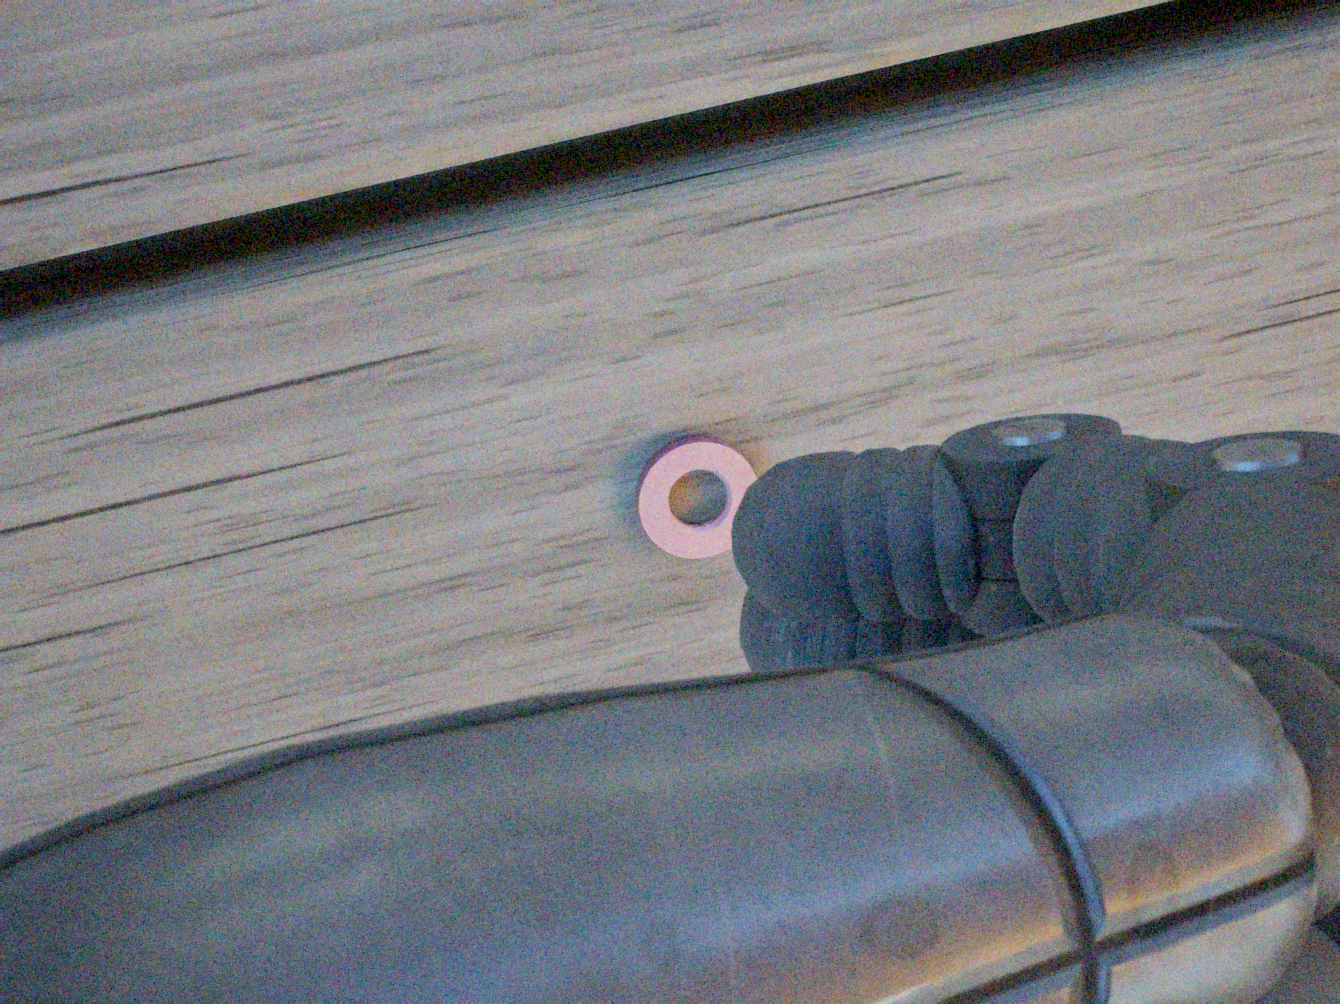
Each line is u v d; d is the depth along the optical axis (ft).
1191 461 0.511
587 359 0.972
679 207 0.960
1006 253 0.991
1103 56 1.016
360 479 0.971
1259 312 1.022
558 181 0.992
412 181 1.036
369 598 0.988
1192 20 1.045
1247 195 1.003
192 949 0.302
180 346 0.939
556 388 0.974
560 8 0.924
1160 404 1.027
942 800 0.343
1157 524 0.490
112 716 0.984
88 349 0.933
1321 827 0.379
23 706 0.975
